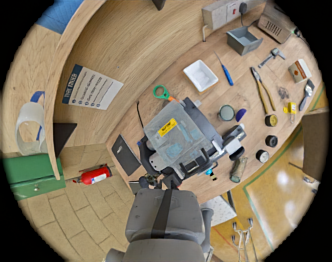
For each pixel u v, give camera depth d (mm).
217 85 316
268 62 194
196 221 70
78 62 152
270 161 700
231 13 153
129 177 501
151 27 190
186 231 52
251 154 257
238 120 261
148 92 443
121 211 877
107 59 211
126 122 501
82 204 580
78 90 216
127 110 499
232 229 776
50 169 231
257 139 248
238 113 260
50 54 75
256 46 195
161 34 230
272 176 650
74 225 338
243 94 272
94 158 719
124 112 494
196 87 306
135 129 473
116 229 622
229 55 280
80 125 331
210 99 330
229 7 126
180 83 378
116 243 465
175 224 66
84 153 545
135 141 473
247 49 213
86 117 329
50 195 344
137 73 337
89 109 312
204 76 314
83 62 163
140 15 139
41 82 96
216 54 297
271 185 632
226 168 299
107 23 117
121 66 266
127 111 499
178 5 139
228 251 642
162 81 413
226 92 302
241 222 737
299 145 442
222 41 283
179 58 377
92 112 336
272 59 179
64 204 414
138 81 378
